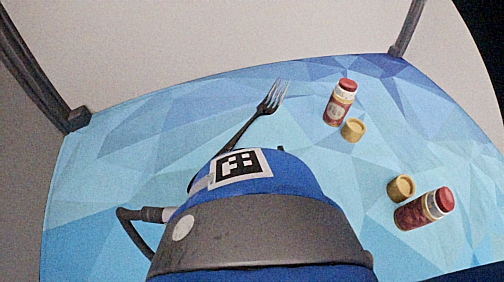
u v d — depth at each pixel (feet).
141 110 0.767
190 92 0.838
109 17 0.494
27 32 0.312
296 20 0.835
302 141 0.642
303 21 0.851
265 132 0.670
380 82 0.933
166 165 0.580
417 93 0.893
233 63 0.926
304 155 0.603
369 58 1.159
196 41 0.751
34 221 0.342
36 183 0.413
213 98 0.802
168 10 0.589
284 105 0.767
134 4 0.507
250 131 0.674
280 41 0.914
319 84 0.878
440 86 0.994
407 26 1.043
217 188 0.223
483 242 0.282
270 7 0.736
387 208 0.462
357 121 0.632
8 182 0.274
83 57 0.547
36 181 0.415
